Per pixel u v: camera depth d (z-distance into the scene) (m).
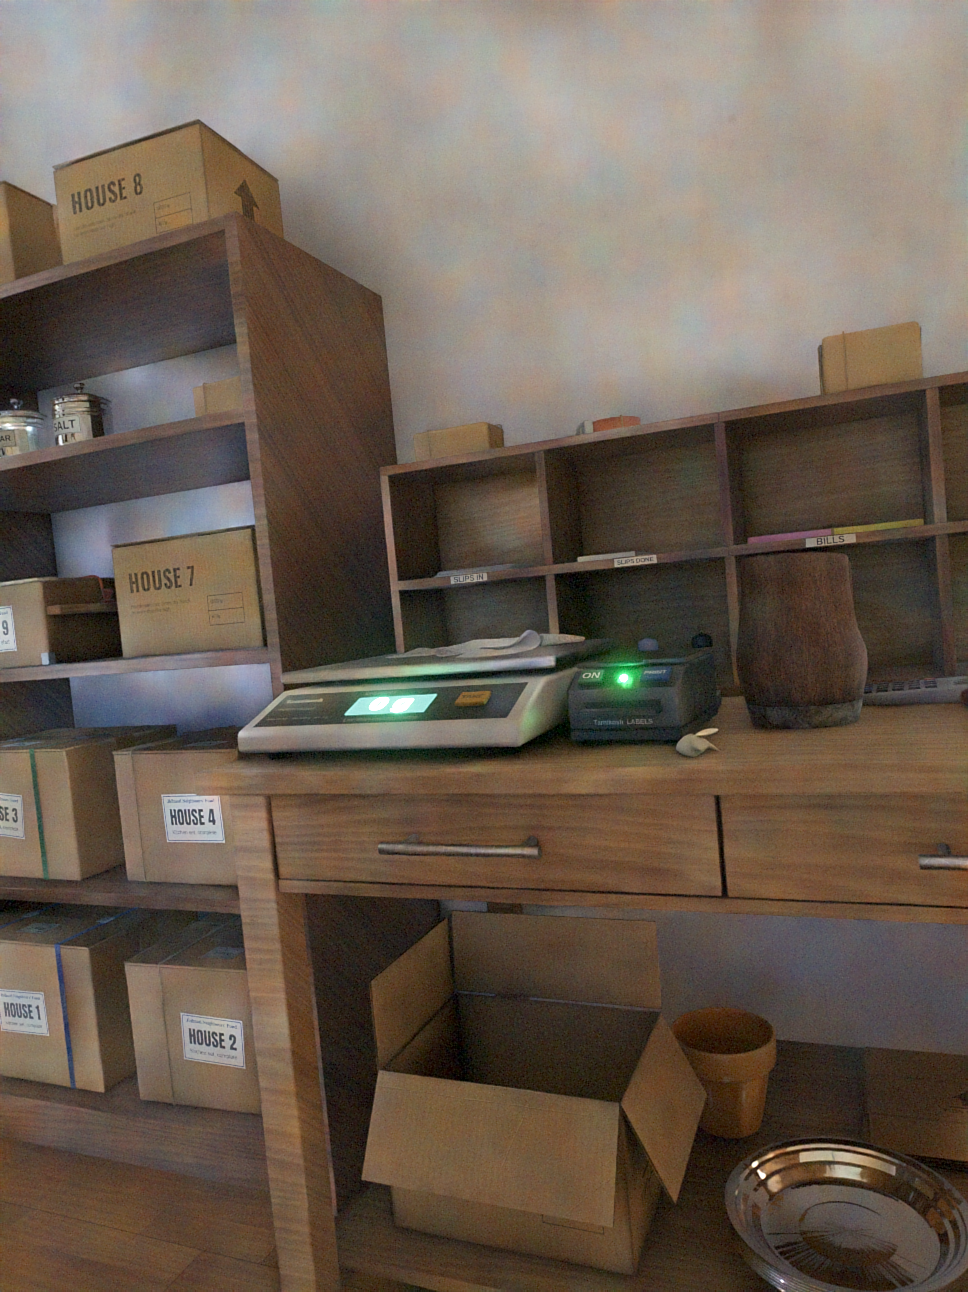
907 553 1.277
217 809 1.475
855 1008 1.493
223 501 1.901
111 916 1.770
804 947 1.517
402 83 1.670
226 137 1.826
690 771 0.773
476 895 0.899
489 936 1.273
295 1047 1.002
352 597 1.536
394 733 0.933
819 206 1.417
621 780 0.797
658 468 1.402
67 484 1.714
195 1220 1.398
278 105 1.774
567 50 1.548
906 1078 1.281
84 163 1.490
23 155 2.036
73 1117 1.584
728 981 1.571
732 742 0.870
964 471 1.241
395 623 1.414
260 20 1.774
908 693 1.008
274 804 0.982
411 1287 1.219
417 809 0.914
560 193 1.573
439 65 1.639
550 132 1.571
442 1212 1.064
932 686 1.005
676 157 1.493
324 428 1.488
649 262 1.524
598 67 1.530
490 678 1.008
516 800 0.871
